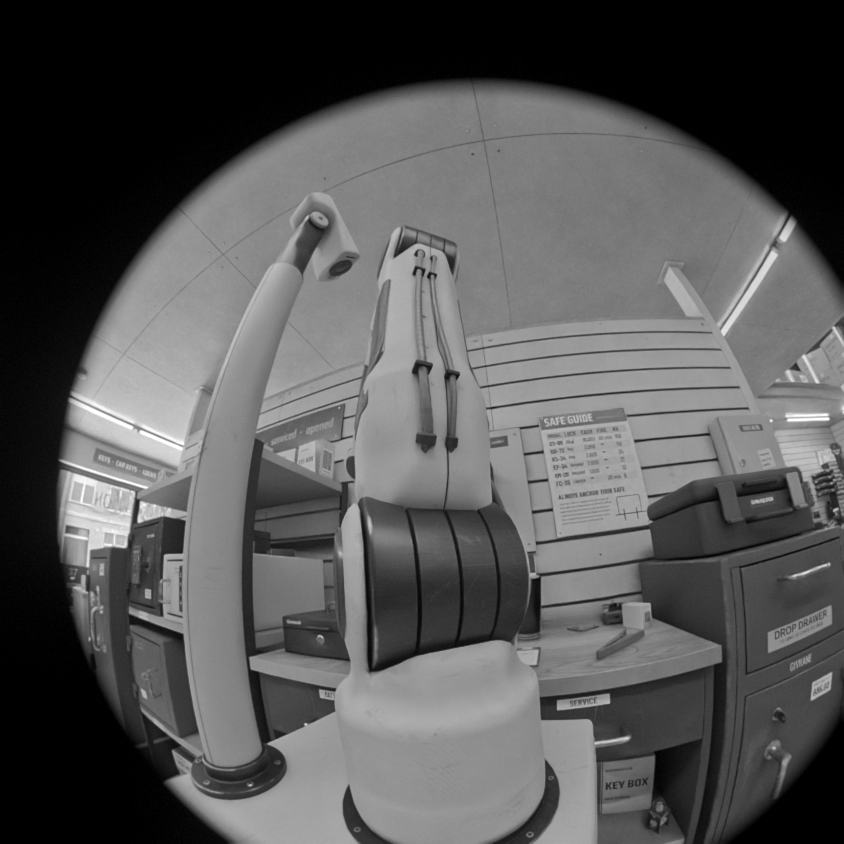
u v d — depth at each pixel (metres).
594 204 0.804
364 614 0.131
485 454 0.208
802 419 2.589
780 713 0.282
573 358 1.009
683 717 0.334
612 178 0.673
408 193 0.746
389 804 0.103
